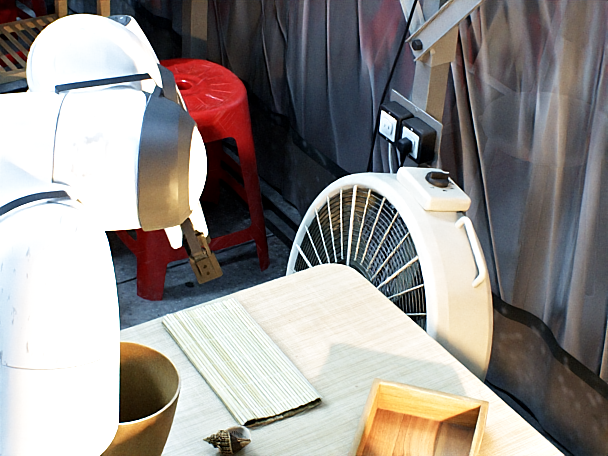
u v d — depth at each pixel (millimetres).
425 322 2463
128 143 1022
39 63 1097
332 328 1901
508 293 3271
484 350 2342
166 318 1877
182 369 1806
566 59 4375
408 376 1823
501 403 1789
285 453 1683
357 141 3844
